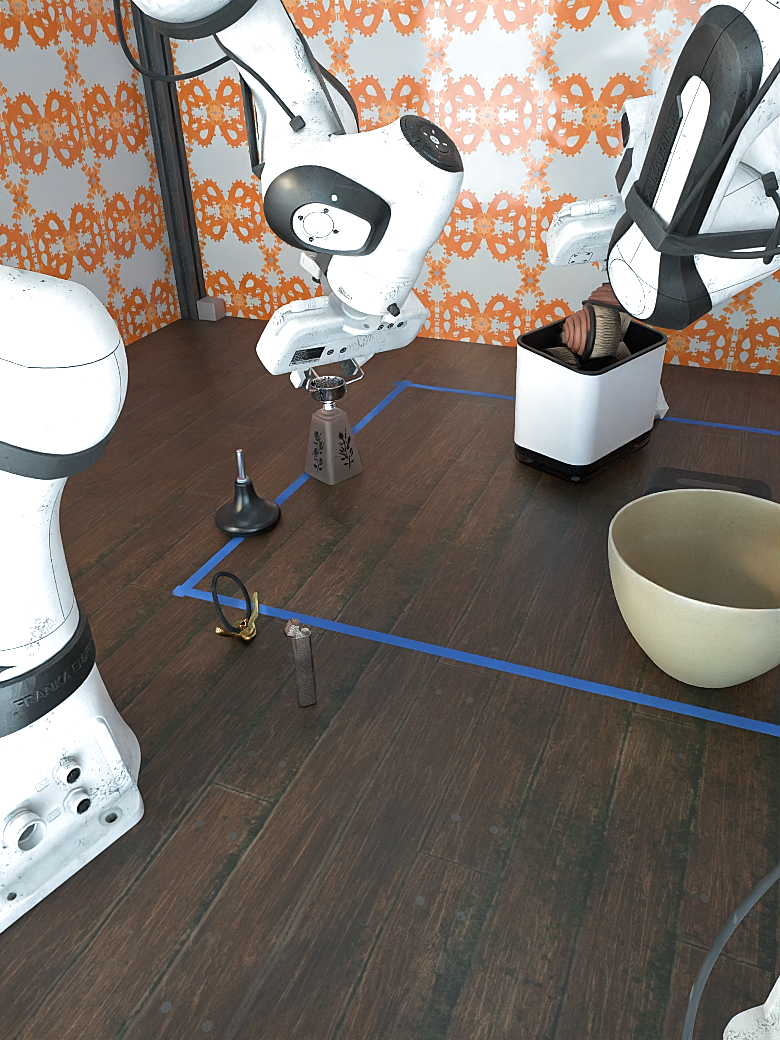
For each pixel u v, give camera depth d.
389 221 0.759
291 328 0.846
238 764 0.646
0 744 0.534
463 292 1.424
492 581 0.844
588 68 1.187
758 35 0.471
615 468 1.044
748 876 0.550
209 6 0.588
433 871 0.560
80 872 0.567
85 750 0.575
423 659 0.745
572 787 0.617
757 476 1.015
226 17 0.603
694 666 0.657
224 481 1.046
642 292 0.647
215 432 1.172
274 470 1.067
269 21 0.702
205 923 0.532
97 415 0.443
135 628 0.796
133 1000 0.492
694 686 0.705
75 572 0.881
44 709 0.545
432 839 0.582
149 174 1.479
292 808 0.608
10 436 0.424
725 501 0.749
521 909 0.534
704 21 0.490
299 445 1.128
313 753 0.653
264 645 0.768
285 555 0.897
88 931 0.530
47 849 0.571
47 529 0.511
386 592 0.833
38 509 0.486
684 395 1.234
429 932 0.523
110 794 0.607
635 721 0.672
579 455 0.982
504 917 0.530
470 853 0.571
